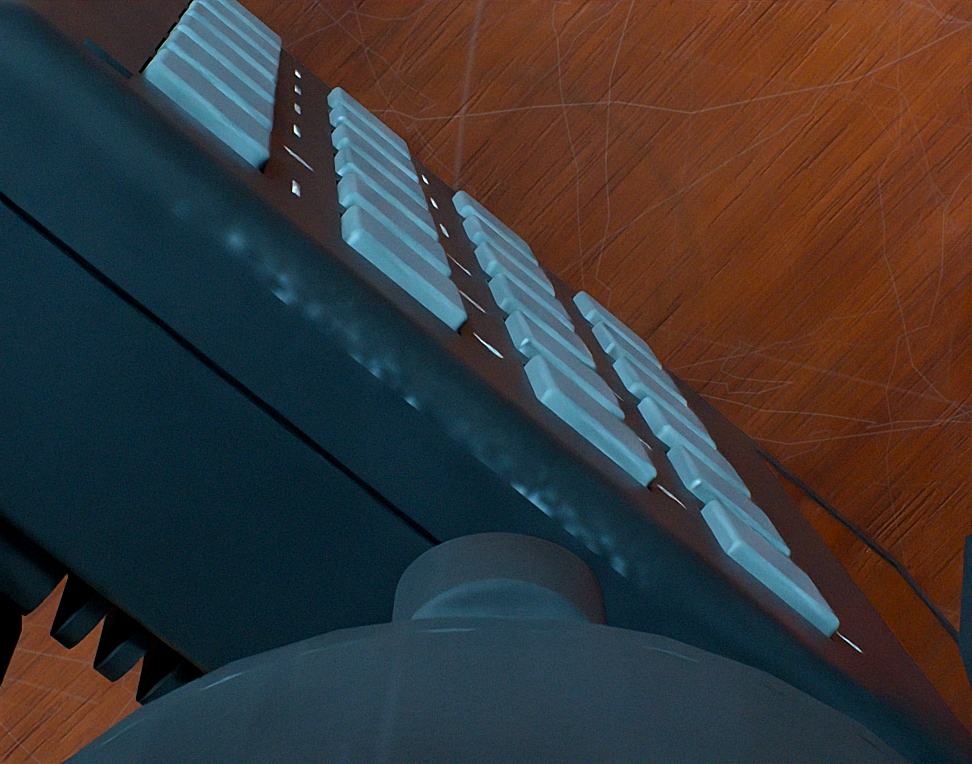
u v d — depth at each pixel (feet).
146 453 0.547
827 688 0.575
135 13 0.680
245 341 0.543
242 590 0.556
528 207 1.003
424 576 0.357
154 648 0.617
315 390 0.546
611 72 0.993
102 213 0.534
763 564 0.615
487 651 0.325
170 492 0.550
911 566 1.049
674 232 1.010
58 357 0.541
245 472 0.549
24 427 0.545
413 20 0.983
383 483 0.552
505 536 0.363
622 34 0.991
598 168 1.002
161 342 0.541
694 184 1.006
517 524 0.557
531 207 1.003
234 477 0.550
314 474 0.550
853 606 0.731
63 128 0.530
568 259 1.009
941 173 1.013
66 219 0.534
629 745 0.295
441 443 0.552
